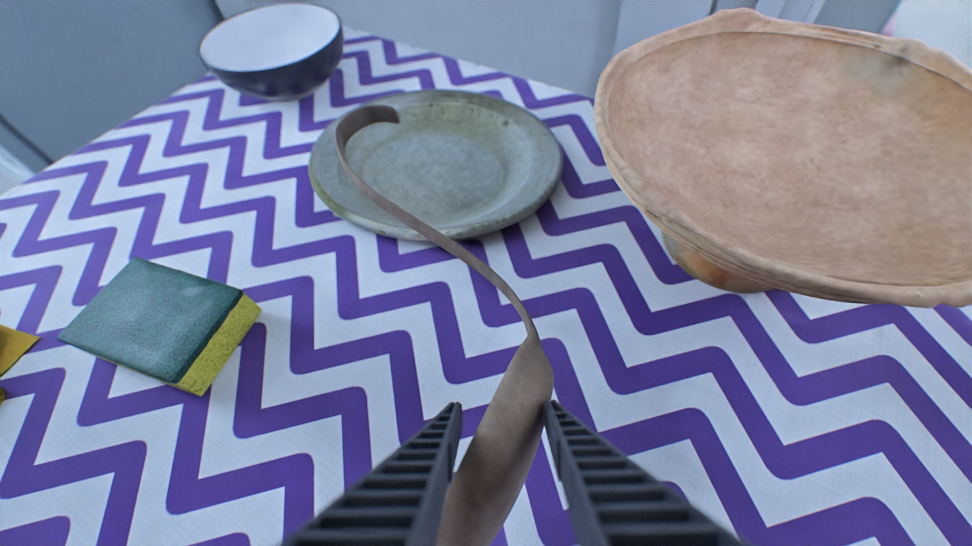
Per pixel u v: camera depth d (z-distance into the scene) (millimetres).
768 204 305
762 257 192
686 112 324
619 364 284
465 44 720
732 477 242
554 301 314
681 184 298
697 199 296
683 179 302
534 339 208
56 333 316
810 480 239
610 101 282
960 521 225
